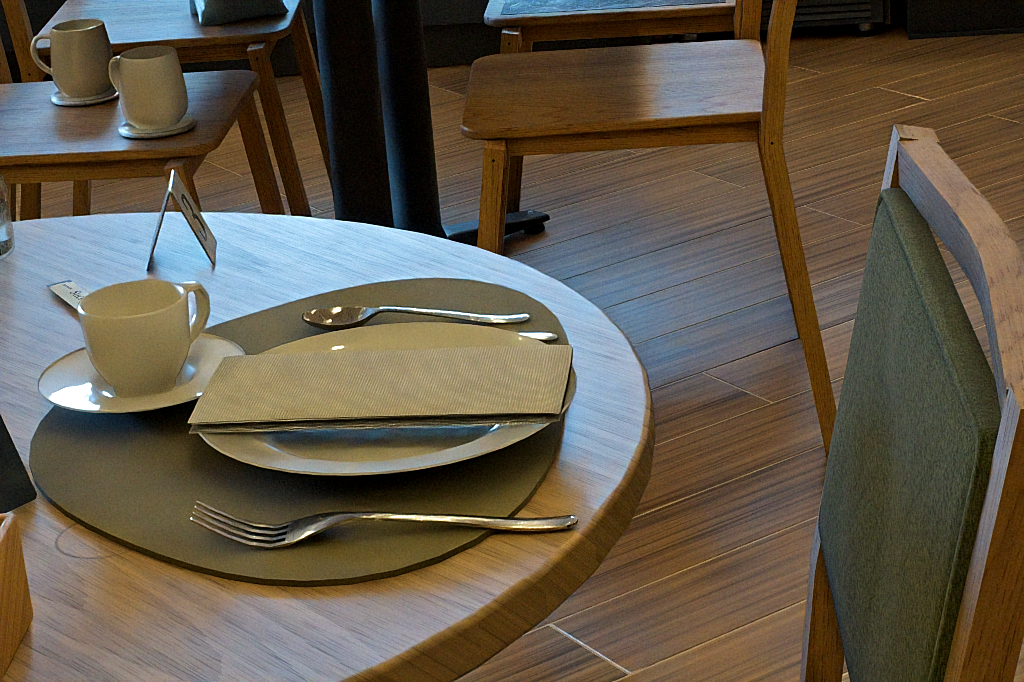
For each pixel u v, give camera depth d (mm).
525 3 3474
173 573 1117
